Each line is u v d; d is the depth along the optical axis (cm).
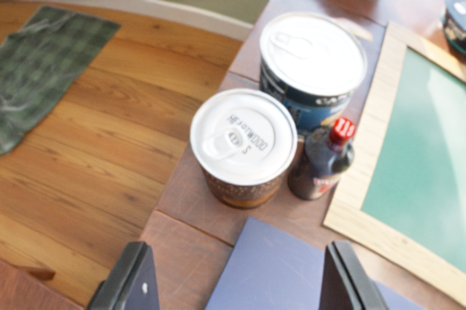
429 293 34.5
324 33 24.6
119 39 110.4
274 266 34.3
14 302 72.0
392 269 35.1
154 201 111.3
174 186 38.1
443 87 32.0
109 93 111.8
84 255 115.5
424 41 31.3
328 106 27.2
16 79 116.2
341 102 26.9
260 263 34.5
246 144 25.8
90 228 114.7
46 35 113.7
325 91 25.0
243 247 34.7
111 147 112.5
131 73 110.4
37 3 114.7
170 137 109.7
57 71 113.5
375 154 33.7
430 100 32.5
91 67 112.6
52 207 116.3
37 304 71.2
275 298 34.4
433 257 33.3
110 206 113.4
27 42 115.0
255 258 34.5
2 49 116.2
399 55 32.2
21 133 113.3
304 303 34.1
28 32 112.3
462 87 31.4
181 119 108.9
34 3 114.9
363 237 34.5
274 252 34.3
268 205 36.8
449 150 32.6
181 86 108.3
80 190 114.6
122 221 113.0
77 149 114.2
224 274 35.0
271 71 25.7
